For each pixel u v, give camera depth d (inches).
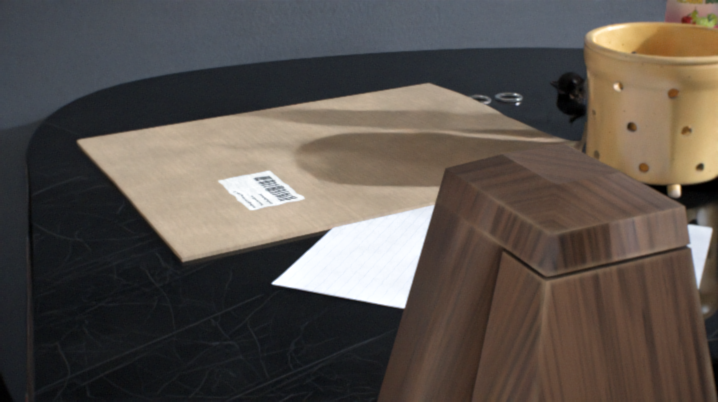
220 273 29.26
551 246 8.65
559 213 8.82
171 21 51.22
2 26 49.02
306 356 24.93
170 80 48.72
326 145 39.18
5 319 54.32
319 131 40.83
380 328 26.18
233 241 31.00
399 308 27.17
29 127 51.08
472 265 9.71
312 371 24.29
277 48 53.28
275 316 26.84
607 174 9.28
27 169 37.69
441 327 10.22
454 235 10.00
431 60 51.76
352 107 43.86
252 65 51.21
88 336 25.98
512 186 9.37
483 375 9.54
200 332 26.10
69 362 24.82
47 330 26.30
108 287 28.52
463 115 42.38
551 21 57.28
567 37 57.93
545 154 9.80
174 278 28.99
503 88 46.82
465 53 53.03
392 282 28.55
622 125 33.92
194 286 28.51
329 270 29.30
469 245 9.76
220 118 42.59
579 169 9.40
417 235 31.53
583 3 57.46
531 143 39.10
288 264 29.76
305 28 53.33
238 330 26.17
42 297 28.01
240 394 23.41
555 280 8.72
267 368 24.44
